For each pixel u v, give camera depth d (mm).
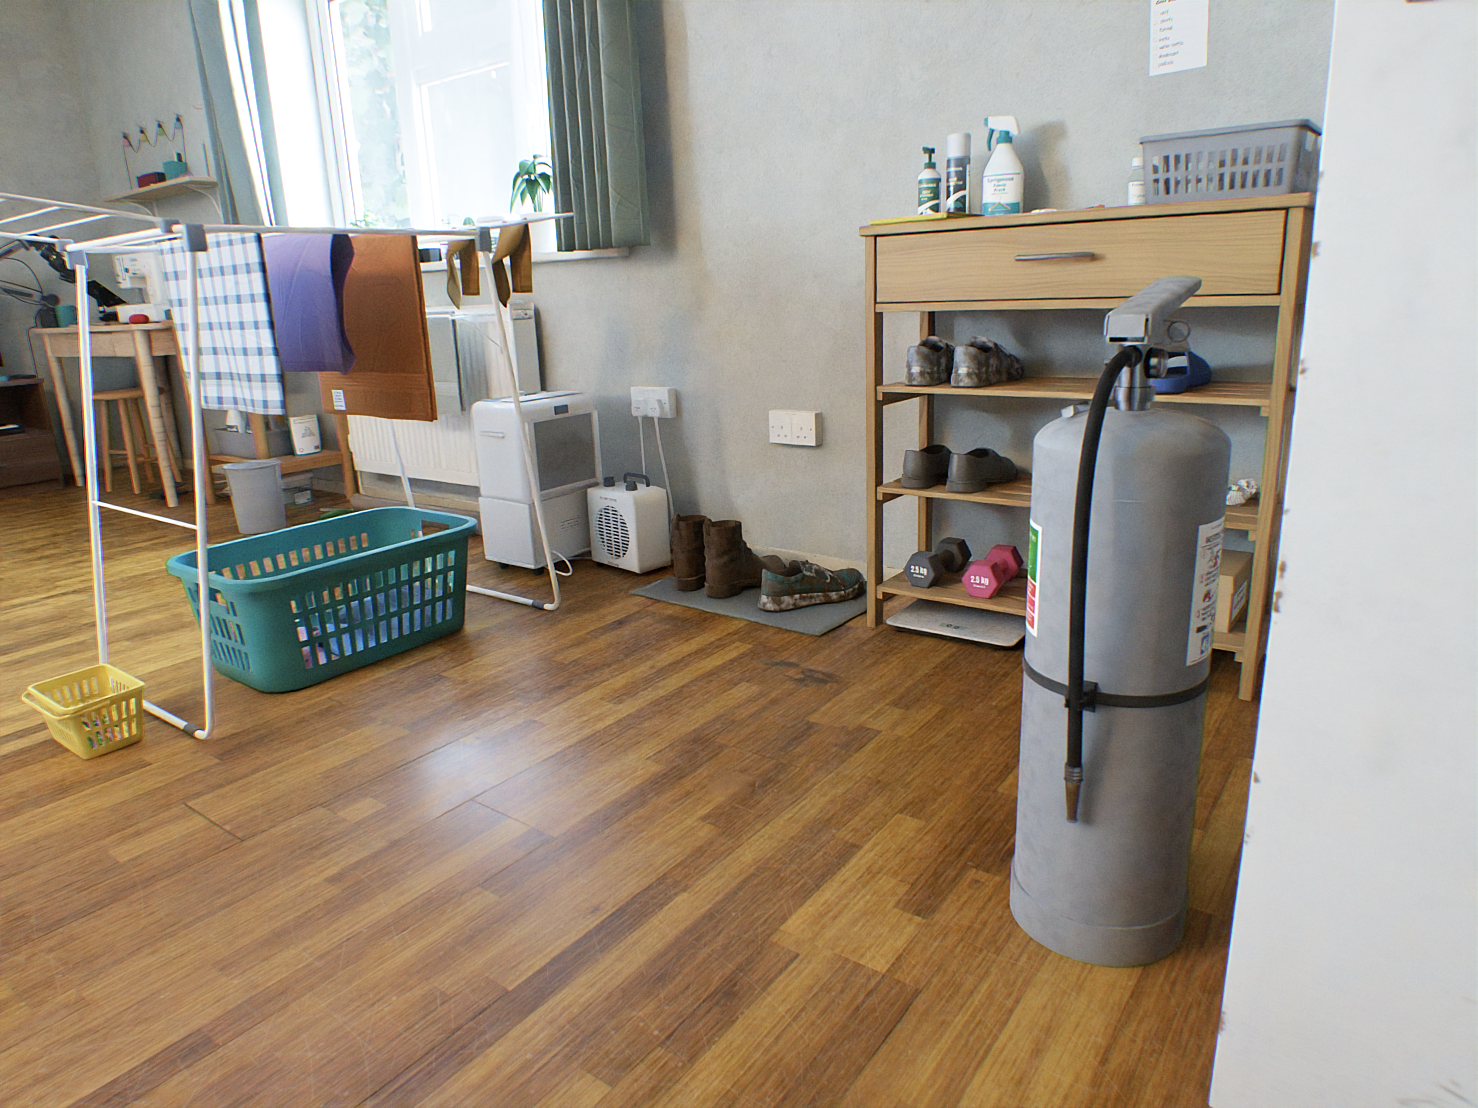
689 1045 983
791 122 2340
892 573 2458
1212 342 1896
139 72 4220
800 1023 1007
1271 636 744
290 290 1930
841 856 1303
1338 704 727
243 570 2867
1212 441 932
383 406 2128
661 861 1309
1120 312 955
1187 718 1002
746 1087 928
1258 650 1708
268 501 3327
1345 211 650
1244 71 1752
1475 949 709
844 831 1363
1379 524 683
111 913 1234
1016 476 2109
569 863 1313
